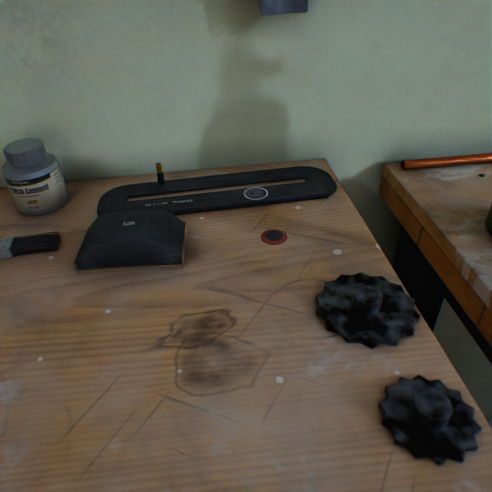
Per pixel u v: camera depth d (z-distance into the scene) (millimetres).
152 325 429
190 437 335
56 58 577
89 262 491
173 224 520
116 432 341
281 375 377
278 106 650
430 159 695
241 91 631
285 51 605
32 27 552
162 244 481
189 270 493
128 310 447
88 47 573
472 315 517
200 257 511
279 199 593
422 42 618
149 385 374
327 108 661
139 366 390
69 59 579
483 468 308
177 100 628
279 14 535
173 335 417
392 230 817
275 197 595
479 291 497
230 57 601
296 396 360
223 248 523
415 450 314
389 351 392
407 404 343
